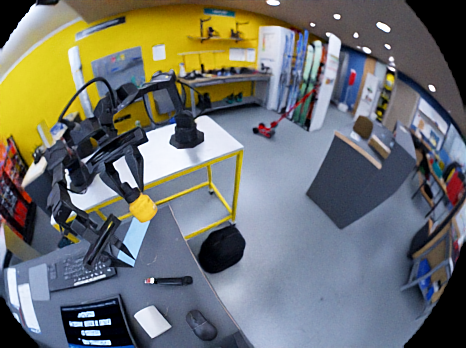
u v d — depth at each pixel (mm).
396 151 638
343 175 1179
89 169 257
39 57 685
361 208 1058
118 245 277
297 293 958
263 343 669
